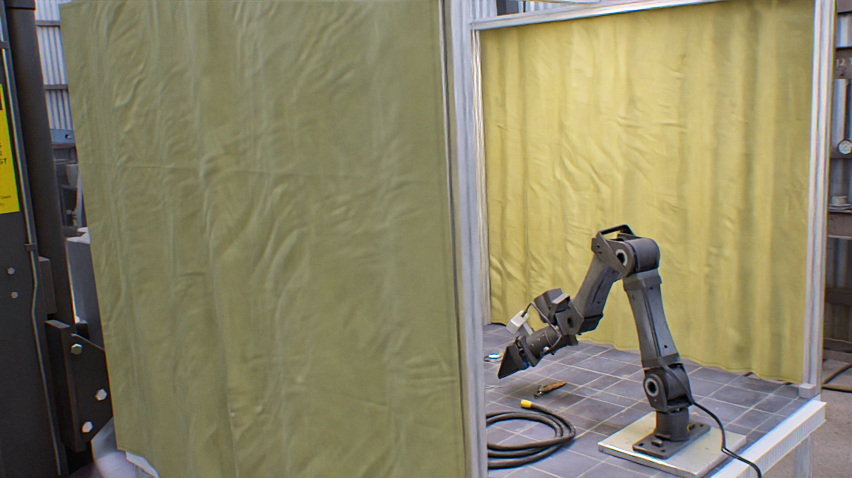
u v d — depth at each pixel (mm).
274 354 1272
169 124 1382
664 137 2101
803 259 1908
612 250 1677
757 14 1896
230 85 1249
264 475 1356
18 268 1982
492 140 2506
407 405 1062
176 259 1442
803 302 1922
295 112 1132
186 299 1437
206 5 1244
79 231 2910
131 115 1471
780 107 1879
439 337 1001
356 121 1060
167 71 1358
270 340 1275
